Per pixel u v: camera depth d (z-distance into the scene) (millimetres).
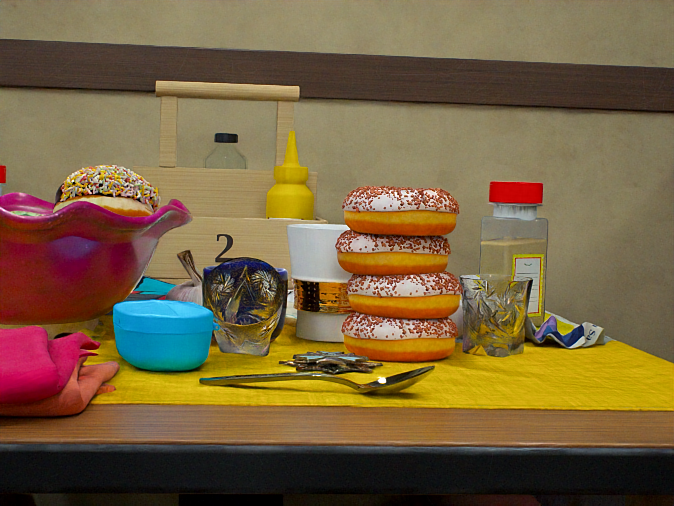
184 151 1717
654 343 1811
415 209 899
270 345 989
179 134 1715
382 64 1732
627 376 891
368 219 908
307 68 1721
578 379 871
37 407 675
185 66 1702
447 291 919
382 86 1734
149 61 1696
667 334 1812
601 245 1792
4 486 629
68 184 1001
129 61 1693
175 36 1705
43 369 664
